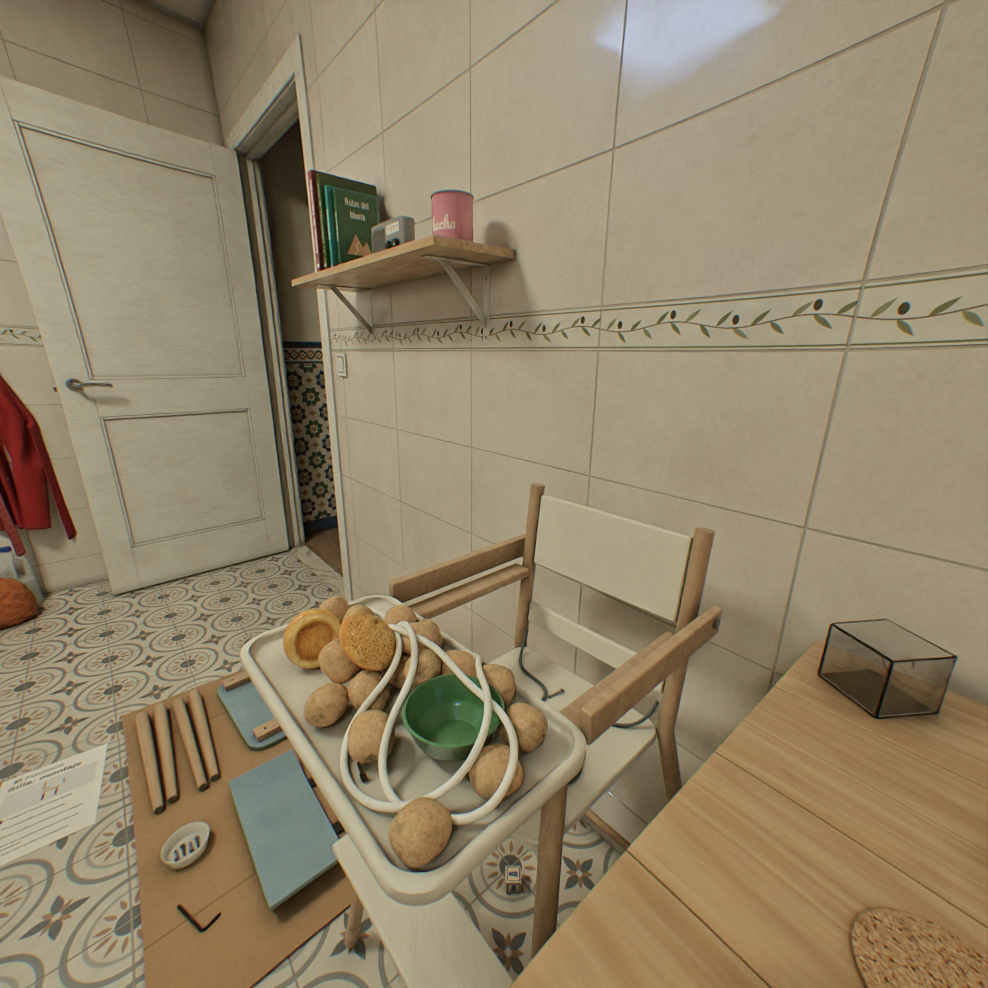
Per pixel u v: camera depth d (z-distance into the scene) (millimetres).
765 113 649
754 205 675
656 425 853
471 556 882
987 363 538
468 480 1323
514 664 933
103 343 2087
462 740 493
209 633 2010
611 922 346
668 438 839
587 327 927
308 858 1092
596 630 1057
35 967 959
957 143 531
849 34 581
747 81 660
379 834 403
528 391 1082
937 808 441
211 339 2348
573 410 992
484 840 387
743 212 687
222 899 1039
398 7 1183
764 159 658
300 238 2695
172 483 2373
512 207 1017
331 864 1057
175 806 1244
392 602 762
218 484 2516
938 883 382
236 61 2038
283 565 2659
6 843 1183
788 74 626
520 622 980
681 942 337
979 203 526
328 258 1324
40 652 1891
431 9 1097
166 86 2217
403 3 1167
